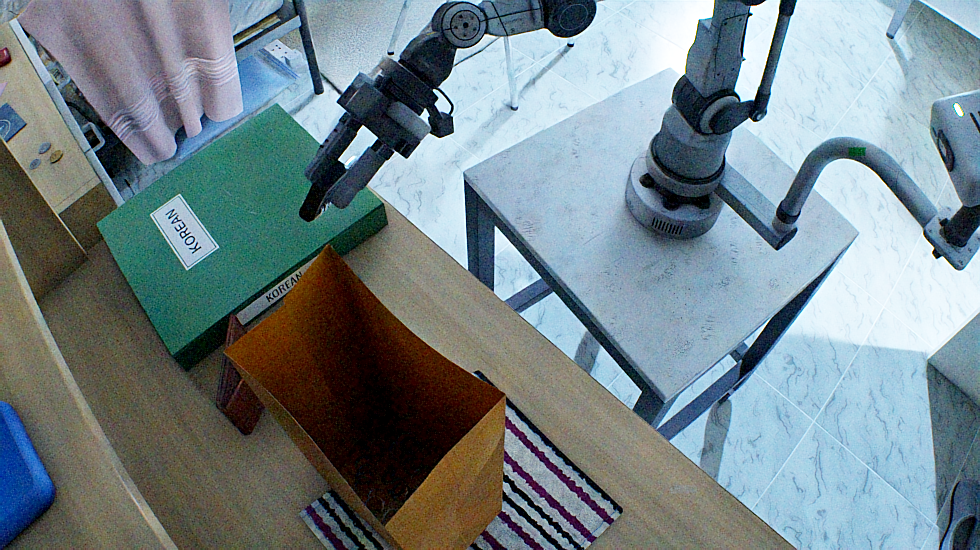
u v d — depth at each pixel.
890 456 1.376
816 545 1.272
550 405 0.706
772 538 0.615
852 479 1.352
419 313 0.769
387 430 0.685
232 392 0.658
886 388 1.477
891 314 1.597
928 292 1.633
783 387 1.492
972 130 0.423
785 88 2.087
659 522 0.632
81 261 0.802
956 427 1.402
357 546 0.617
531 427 0.688
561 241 0.907
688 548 0.615
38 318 0.325
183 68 1.552
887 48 2.269
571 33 0.577
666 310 0.847
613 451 0.676
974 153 0.413
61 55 1.264
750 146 1.011
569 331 1.585
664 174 0.845
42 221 0.713
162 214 0.798
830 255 0.894
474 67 2.112
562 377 0.724
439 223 1.762
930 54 2.275
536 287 1.410
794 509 1.324
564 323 1.597
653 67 2.123
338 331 0.494
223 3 1.559
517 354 0.740
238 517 0.632
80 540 0.254
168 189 0.822
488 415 0.370
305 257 0.761
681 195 0.854
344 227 0.784
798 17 2.340
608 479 0.659
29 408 0.290
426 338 0.751
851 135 1.972
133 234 0.781
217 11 1.552
